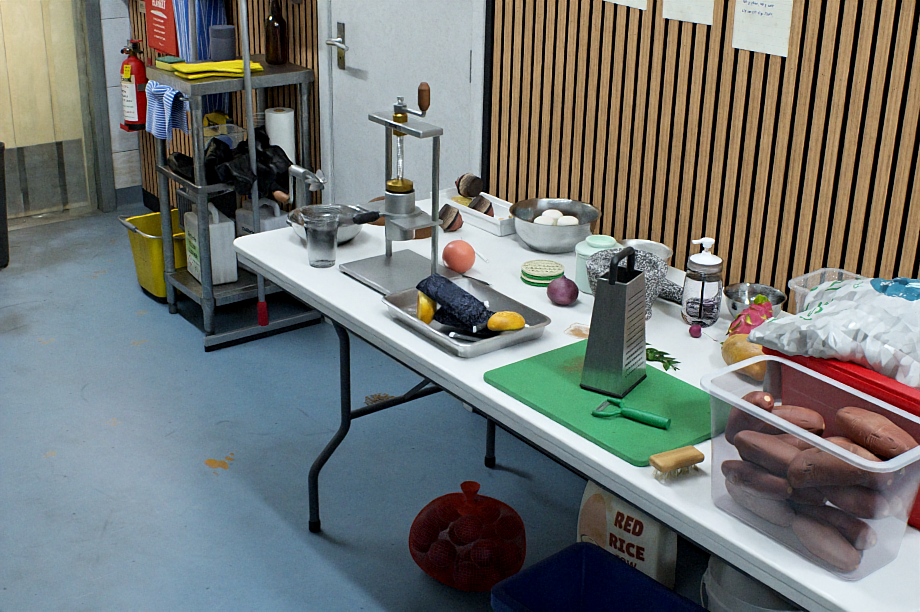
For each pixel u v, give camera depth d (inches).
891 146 88.89
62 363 152.30
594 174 117.02
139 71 196.27
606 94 112.56
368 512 120.96
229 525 118.12
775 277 100.76
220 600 106.64
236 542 115.35
